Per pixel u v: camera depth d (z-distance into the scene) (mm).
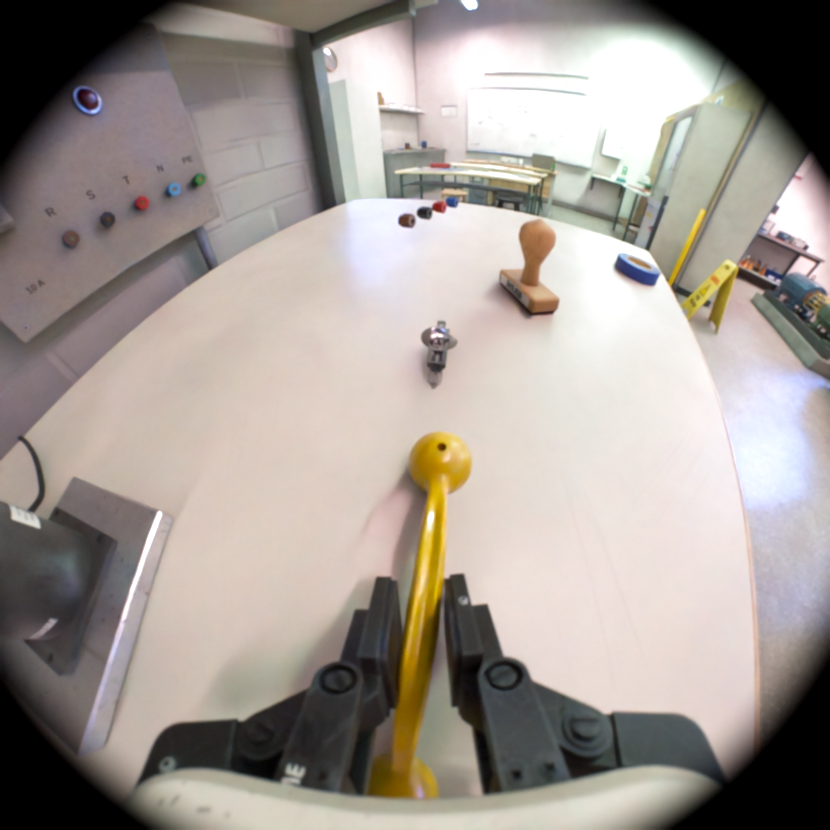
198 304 294
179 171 239
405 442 154
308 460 150
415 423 161
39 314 167
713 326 1716
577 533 117
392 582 89
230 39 203
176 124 199
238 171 362
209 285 330
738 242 1369
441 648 93
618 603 94
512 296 242
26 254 135
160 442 163
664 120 2141
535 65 2391
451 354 194
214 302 288
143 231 241
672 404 159
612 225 3626
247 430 165
